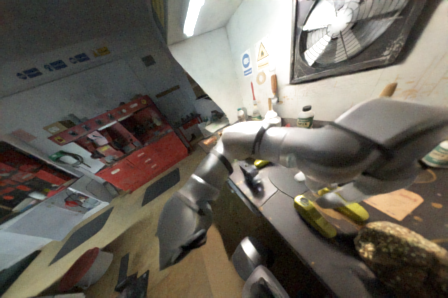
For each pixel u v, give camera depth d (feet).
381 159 0.295
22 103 5.250
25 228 5.155
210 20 1.732
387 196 0.753
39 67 5.108
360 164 0.260
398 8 0.858
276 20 1.448
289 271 2.294
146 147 7.003
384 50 0.960
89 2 4.080
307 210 0.735
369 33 0.962
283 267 2.369
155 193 6.539
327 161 0.301
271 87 1.961
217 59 2.300
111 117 6.047
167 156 7.920
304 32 1.361
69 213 6.634
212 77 2.393
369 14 0.958
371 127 0.273
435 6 0.730
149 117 7.819
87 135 6.160
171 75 7.750
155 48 6.807
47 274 4.872
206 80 2.354
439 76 0.841
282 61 1.667
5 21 3.527
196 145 10.177
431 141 0.229
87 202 7.150
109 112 5.964
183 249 0.401
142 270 3.446
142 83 7.093
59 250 5.863
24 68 4.935
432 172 0.760
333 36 1.131
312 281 2.092
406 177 0.339
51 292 4.091
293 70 1.598
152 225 4.719
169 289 2.826
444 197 0.656
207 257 3.035
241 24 1.857
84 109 6.318
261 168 1.404
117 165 6.564
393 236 0.556
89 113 6.478
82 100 6.149
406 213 0.664
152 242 4.078
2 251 5.882
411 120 0.230
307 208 0.739
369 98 1.182
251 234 3.065
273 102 2.089
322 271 0.620
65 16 4.137
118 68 6.359
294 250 0.740
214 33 2.092
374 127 0.269
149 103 6.700
